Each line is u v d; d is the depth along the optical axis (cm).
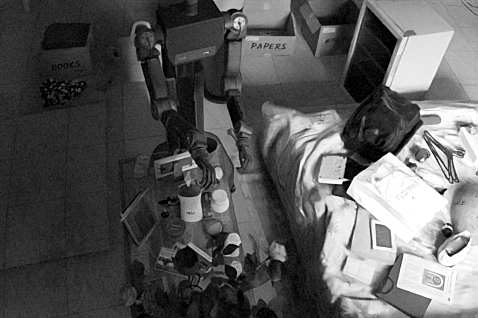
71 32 299.9
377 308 237.2
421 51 316.6
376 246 249.2
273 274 154.6
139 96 323.0
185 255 165.7
